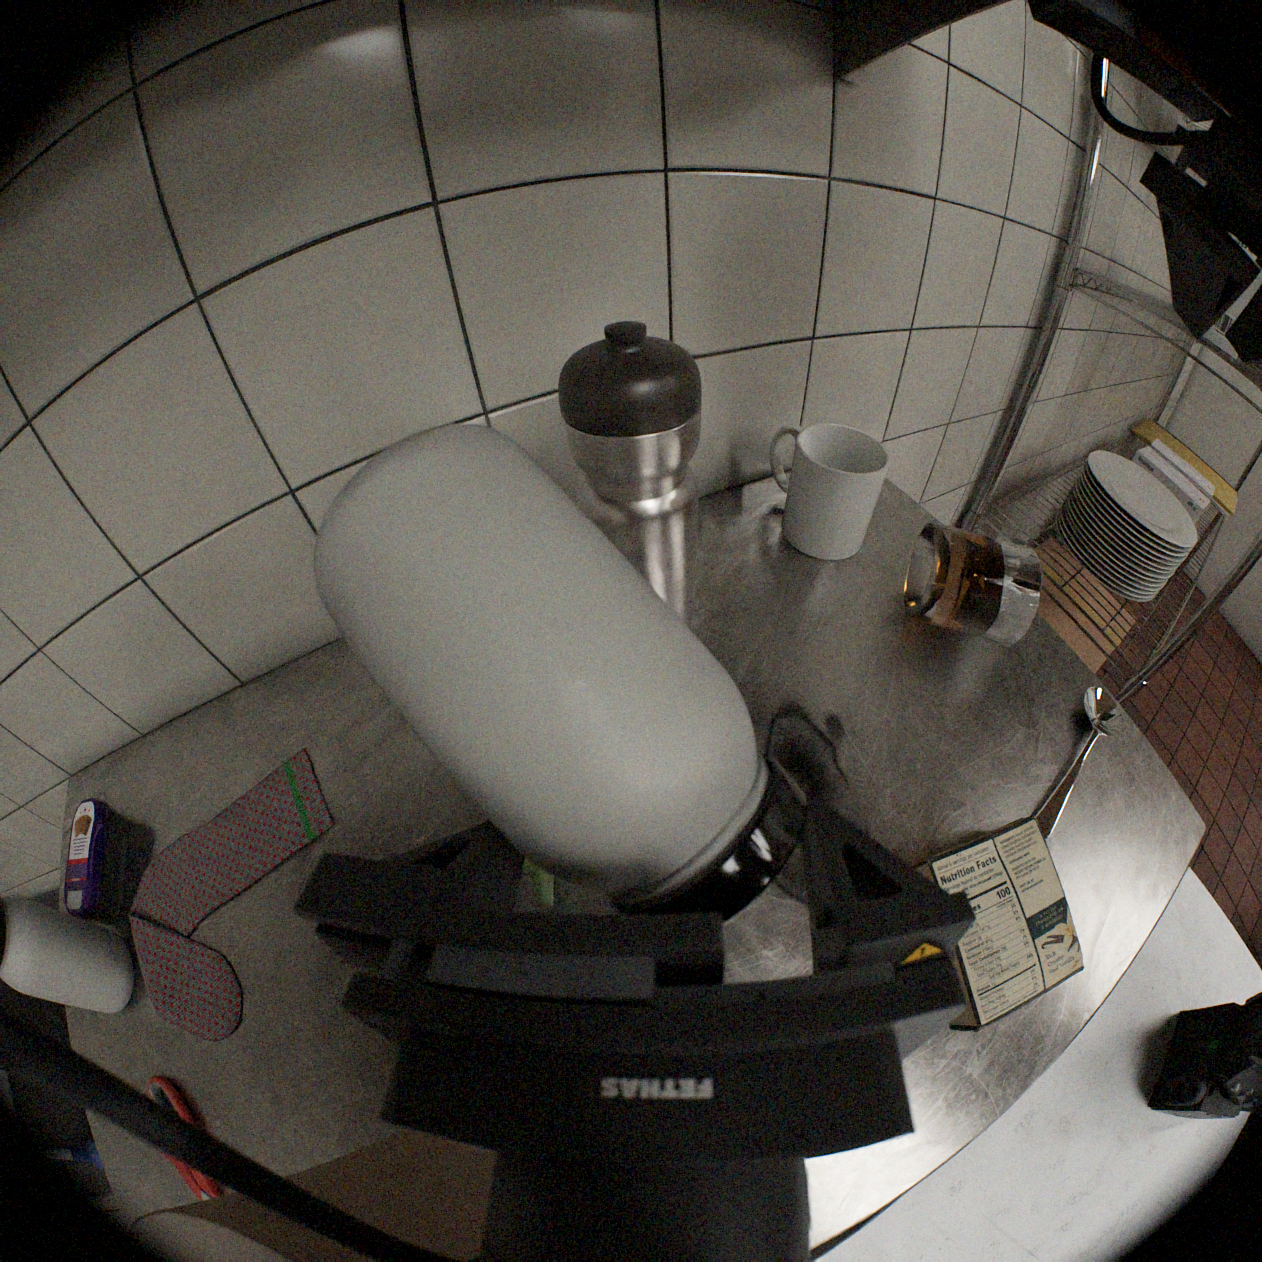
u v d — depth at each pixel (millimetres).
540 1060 57
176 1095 143
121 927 222
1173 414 1338
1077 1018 173
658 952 71
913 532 446
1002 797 280
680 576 310
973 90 218
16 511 160
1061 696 321
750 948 244
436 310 260
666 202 266
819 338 409
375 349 259
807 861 125
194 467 241
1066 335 562
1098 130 228
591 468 244
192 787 310
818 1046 54
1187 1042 138
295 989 222
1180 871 208
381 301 239
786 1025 56
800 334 393
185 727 348
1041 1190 120
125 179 93
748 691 350
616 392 207
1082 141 266
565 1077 55
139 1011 182
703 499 488
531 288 277
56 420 154
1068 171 306
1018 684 333
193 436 227
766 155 253
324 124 142
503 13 127
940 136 260
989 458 725
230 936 238
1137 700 1209
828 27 169
